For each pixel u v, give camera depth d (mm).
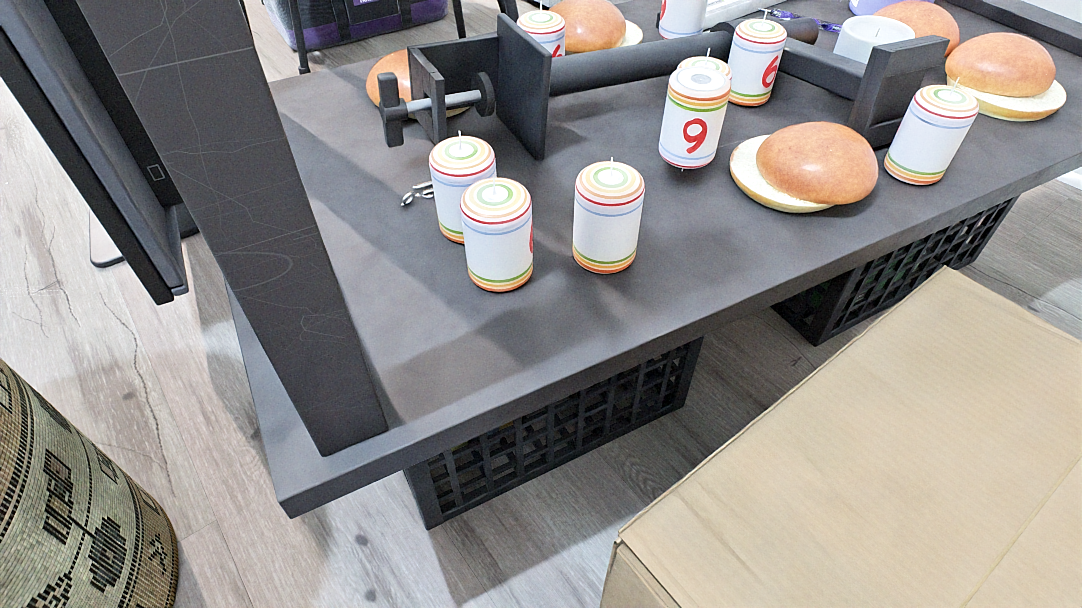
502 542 638
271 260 261
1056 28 723
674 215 519
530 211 425
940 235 783
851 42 617
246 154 226
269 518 656
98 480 522
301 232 258
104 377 782
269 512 660
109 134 717
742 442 435
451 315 443
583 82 585
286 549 633
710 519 396
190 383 775
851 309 792
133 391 767
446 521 653
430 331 433
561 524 650
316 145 593
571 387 419
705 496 407
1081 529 390
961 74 637
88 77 715
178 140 212
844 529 391
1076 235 961
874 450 430
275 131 226
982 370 476
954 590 366
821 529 391
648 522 395
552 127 613
